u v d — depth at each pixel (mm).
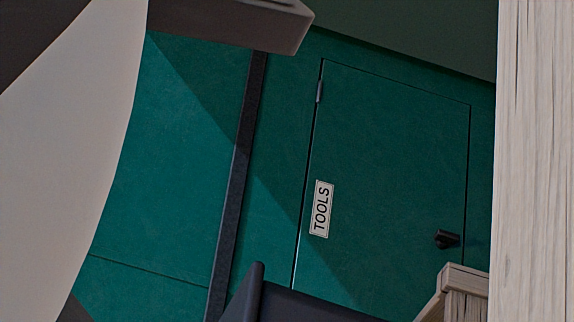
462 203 2481
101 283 2168
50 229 98
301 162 2423
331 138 2469
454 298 1761
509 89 455
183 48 2482
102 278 2174
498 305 409
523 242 404
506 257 414
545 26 437
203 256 2255
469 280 1772
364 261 2344
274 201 2359
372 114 2530
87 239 103
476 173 2534
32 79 92
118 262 2199
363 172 2449
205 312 2191
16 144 92
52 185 96
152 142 2348
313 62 2559
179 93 2423
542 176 404
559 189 388
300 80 2525
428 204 2455
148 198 2283
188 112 2406
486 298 1772
